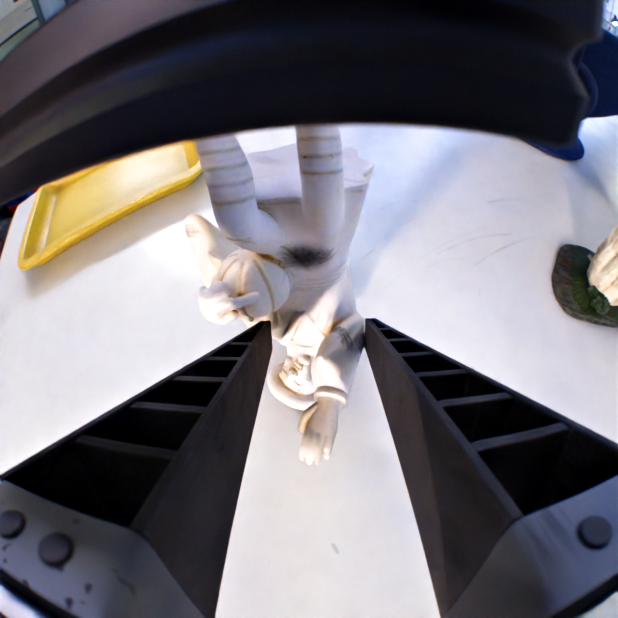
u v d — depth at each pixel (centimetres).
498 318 16.3
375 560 11.1
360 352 12.1
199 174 22.9
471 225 19.7
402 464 6.6
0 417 14.6
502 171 22.6
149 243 20.7
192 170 21.3
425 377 6.4
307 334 12.4
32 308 19.0
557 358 14.8
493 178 22.1
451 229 19.5
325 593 10.4
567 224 19.6
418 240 19.2
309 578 10.9
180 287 18.6
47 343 17.4
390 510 12.2
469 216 20.1
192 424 5.1
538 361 14.9
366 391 15.0
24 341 17.6
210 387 6.4
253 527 12.2
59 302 19.0
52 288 19.7
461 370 6.5
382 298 17.4
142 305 18.2
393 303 17.2
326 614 9.8
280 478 13.3
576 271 16.7
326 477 13.2
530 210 20.3
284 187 7.7
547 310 16.3
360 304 17.3
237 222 6.3
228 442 5.7
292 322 12.1
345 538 11.8
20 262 19.0
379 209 20.6
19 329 18.1
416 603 9.7
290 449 13.9
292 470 13.4
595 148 25.9
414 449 5.7
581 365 14.4
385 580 10.6
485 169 22.7
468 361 15.3
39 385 15.8
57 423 14.6
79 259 20.8
